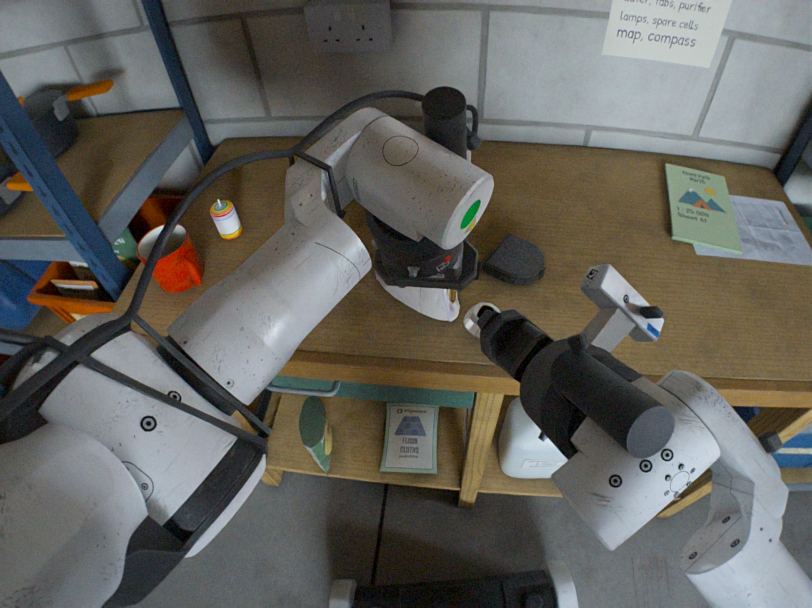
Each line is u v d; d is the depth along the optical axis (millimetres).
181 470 209
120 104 922
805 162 838
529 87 823
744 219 753
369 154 326
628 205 780
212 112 930
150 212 1094
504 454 1094
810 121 733
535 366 379
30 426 178
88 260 678
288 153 302
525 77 809
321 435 1031
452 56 794
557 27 727
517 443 992
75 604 136
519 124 892
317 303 291
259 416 1357
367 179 334
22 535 130
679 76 757
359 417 1273
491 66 801
